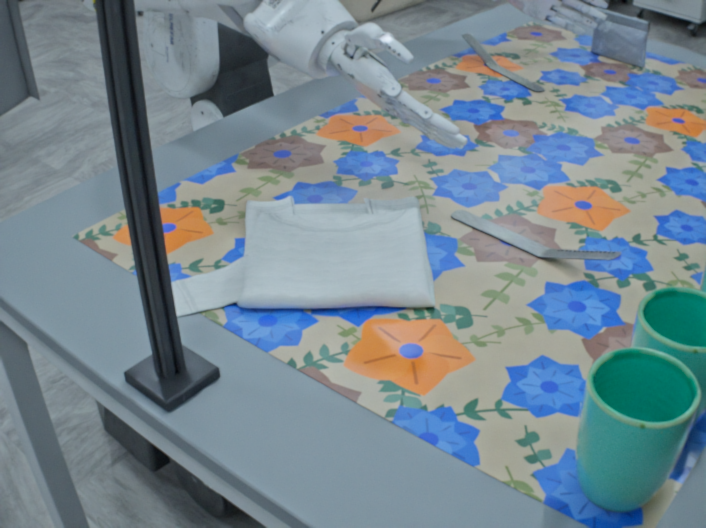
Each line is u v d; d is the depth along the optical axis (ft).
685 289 2.005
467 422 2.102
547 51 4.539
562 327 2.424
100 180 3.288
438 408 2.149
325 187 3.180
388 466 1.984
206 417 2.135
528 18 5.107
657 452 1.648
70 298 2.593
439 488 1.919
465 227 2.915
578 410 2.122
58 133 10.336
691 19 13.530
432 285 2.591
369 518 1.847
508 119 3.713
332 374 2.272
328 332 2.429
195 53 4.032
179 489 5.348
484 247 2.803
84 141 10.078
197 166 3.365
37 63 12.872
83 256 2.805
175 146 3.536
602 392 1.852
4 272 2.728
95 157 9.666
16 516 5.076
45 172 9.381
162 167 3.368
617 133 3.593
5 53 9.516
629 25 4.282
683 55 4.585
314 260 2.697
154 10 3.561
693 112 3.827
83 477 5.414
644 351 1.809
